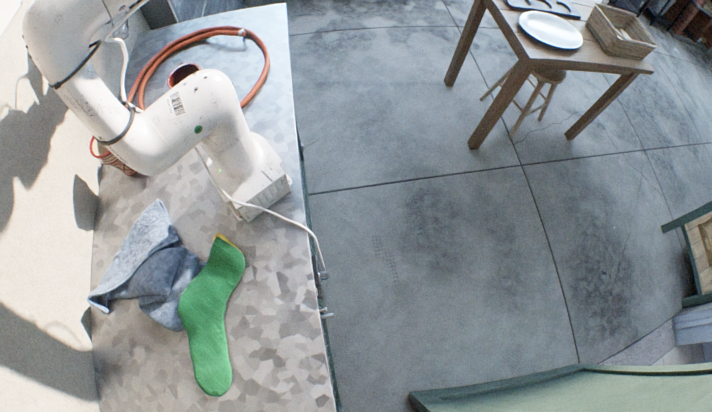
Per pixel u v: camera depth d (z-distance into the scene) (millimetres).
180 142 352
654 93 2207
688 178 1876
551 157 1794
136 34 759
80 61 217
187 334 496
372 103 1834
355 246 1517
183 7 997
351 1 2207
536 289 1487
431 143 1759
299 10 2134
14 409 209
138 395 442
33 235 367
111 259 530
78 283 471
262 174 536
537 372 1331
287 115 674
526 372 1330
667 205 1755
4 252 290
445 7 2265
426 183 1664
